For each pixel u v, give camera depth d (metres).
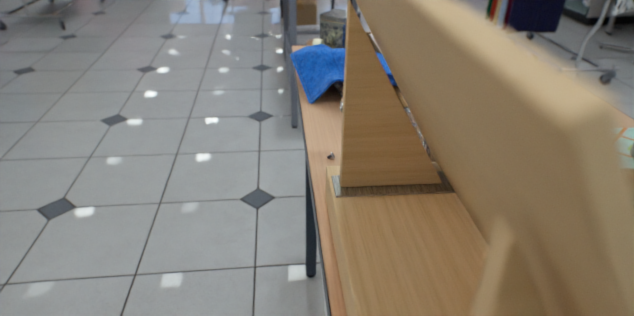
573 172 0.084
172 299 1.467
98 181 2.035
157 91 2.908
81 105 2.712
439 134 0.326
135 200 1.917
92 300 1.463
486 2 5.149
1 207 1.872
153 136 2.396
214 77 3.130
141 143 2.331
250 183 2.029
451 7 0.134
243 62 3.400
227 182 2.035
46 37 3.839
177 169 2.125
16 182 2.024
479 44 0.110
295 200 1.923
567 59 3.504
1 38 3.779
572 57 3.545
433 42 0.155
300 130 2.473
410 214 0.512
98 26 4.152
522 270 0.157
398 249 0.463
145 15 4.511
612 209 0.087
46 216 1.826
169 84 3.010
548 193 0.110
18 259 1.620
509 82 0.094
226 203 1.902
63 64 3.299
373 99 0.495
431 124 0.350
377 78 0.483
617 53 3.619
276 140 2.374
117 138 2.373
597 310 0.127
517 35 4.045
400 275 0.432
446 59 0.148
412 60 0.247
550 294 0.202
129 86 2.970
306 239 1.460
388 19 0.260
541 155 0.098
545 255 0.160
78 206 1.879
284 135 2.422
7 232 1.742
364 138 0.518
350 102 0.494
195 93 2.890
